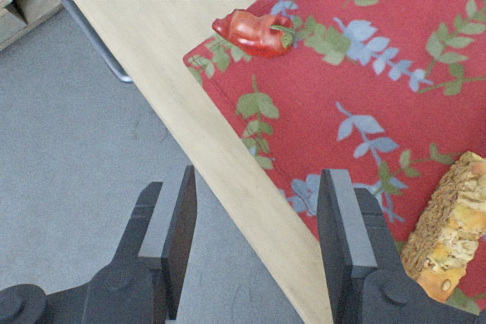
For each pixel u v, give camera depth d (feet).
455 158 0.799
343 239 0.303
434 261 0.632
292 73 0.871
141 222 0.338
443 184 0.759
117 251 0.312
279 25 0.766
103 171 3.873
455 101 0.819
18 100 4.115
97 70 4.077
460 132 0.807
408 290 0.258
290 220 0.818
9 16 3.962
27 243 3.831
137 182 3.812
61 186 3.896
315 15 0.889
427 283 0.633
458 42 0.840
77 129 3.985
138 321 0.246
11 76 4.173
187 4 0.937
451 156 0.801
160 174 3.799
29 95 4.112
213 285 3.554
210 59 0.902
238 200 0.839
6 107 4.116
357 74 0.853
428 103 0.824
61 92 4.078
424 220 0.754
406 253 0.745
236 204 0.838
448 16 0.852
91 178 3.875
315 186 0.820
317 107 0.850
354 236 0.306
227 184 0.848
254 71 0.884
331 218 0.336
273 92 0.868
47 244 3.806
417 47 0.848
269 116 0.859
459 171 0.714
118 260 0.284
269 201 0.831
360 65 0.856
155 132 3.884
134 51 0.932
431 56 0.841
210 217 3.666
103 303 0.257
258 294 3.495
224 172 0.854
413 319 0.248
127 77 1.247
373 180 0.809
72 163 3.926
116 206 3.794
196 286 3.571
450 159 0.800
